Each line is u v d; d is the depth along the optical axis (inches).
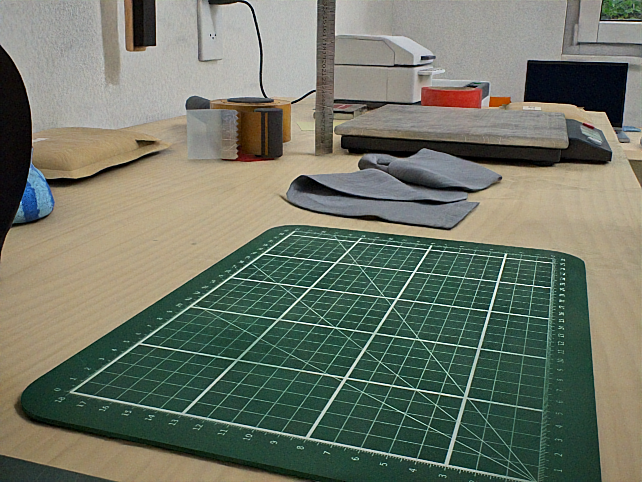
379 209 22.80
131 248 19.24
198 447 9.96
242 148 32.58
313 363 12.54
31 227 21.06
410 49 52.76
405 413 10.95
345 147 34.65
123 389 11.52
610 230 21.89
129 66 43.19
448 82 77.60
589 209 24.49
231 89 56.85
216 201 24.65
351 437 10.28
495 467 9.63
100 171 29.38
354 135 34.08
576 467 9.66
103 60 40.70
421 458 9.80
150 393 11.41
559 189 27.57
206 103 39.20
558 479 9.39
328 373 12.18
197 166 30.82
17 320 14.42
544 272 17.56
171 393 11.42
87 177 28.17
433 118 37.80
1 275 16.98
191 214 22.87
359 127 33.94
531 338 13.74
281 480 9.45
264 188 26.80
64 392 11.39
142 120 45.15
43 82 36.18
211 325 14.06
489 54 103.35
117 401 11.15
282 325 14.13
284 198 25.27
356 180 26.66
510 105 52.92
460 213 23.15
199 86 51.79
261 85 51.86
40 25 35.55
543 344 13.48
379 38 52.25
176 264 18.01
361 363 12.57
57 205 23.70
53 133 31.41
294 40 68.86
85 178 27.98
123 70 42.65
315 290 16.06
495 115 39.75
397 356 12.87
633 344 13.82
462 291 16.17
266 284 16.38
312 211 23.53
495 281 16.86
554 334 13.94
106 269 17.54
